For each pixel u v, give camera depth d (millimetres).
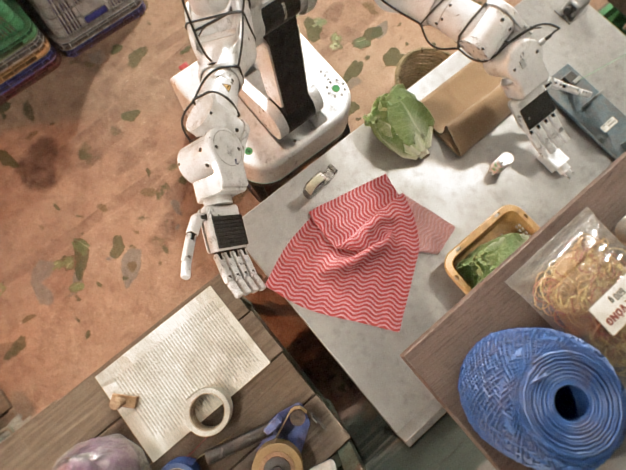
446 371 484
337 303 995
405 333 982
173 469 902
